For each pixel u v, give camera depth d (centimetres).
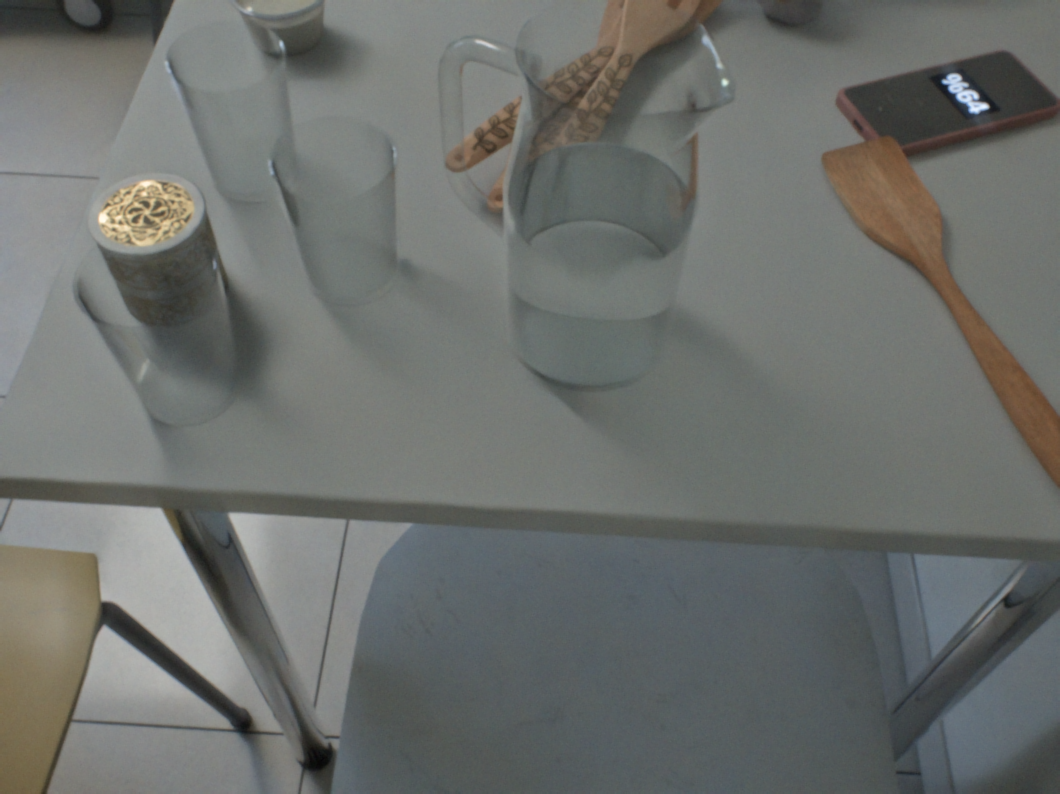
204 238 60.0
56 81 187.9
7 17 198.3
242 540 135.8
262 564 133.9
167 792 117.4
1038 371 62.8
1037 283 67.0
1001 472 58.6
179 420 59.2
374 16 81.5
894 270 67.3
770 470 58.3
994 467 58.8
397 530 137.3
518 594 84.3
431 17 81.6
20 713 77.4
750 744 78.0
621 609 84.0
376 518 58.0
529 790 75.8
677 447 59.0
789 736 78.2
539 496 56.9
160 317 62.2
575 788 76.1
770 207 70.4
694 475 58.0
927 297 66.0
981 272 67.4
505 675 80.6
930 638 121.8
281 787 118.0
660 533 57.7
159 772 118.6
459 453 58.4
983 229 69.7
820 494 57.5
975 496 57.6
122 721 121.9
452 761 76.6
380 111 75.0
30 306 157.6
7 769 75.0
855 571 135.5
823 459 58.8
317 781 118.5
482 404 60.4
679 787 76.3
